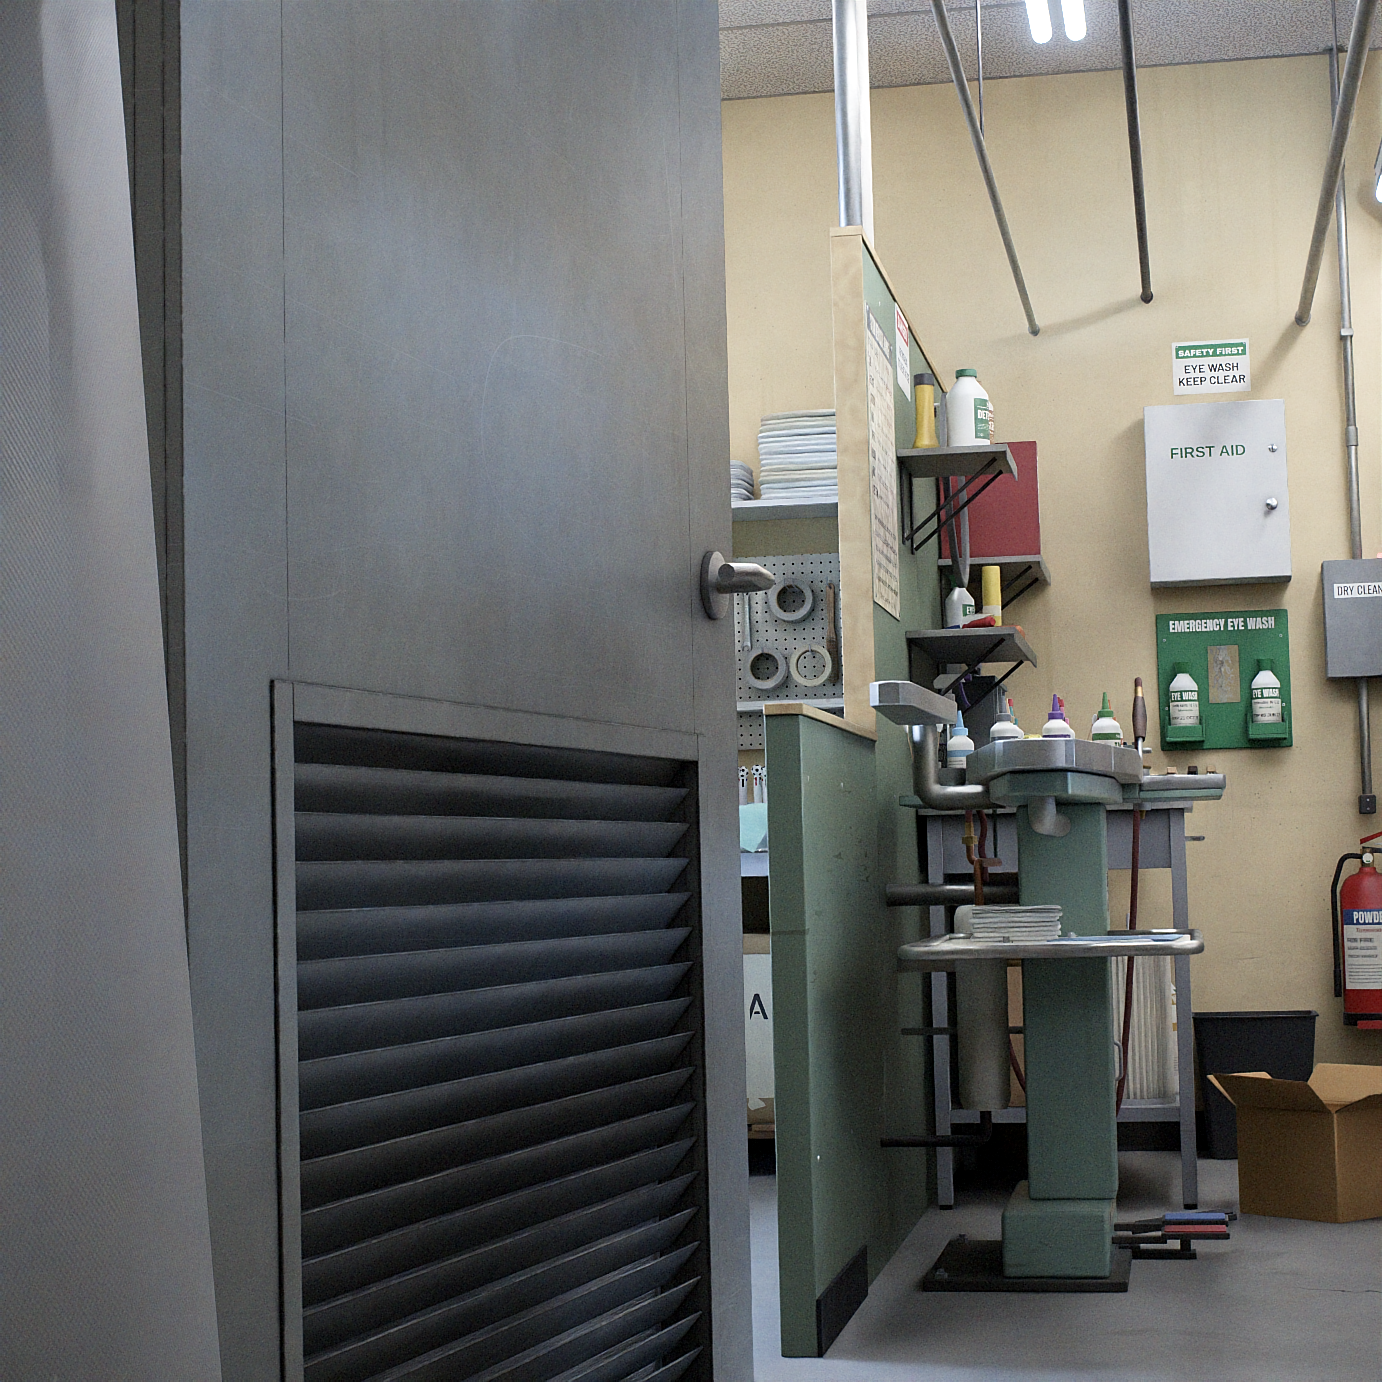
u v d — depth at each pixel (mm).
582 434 2155
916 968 5219
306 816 1670
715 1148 2387
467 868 1916
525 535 2026
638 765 2294
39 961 106
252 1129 1567
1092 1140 4696
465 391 1927
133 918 116
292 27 1684
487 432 1963
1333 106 6706
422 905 1832
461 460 1914
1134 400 6816
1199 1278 4631
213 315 1568
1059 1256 4547
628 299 2277
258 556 1609
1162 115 6850
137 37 1554
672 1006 2333
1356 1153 5319
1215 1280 4604
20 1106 103
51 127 113
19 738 106
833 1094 4260
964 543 6349
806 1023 4017
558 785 2091
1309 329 6741
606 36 2254
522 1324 1969
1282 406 6594
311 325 1692
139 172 1547
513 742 1977
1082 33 5417
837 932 4381
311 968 1671
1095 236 6864
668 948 2360
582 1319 2147
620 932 2277
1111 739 5004
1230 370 6771
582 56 2195
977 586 6865
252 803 1587
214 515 1558
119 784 116
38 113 112
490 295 1981
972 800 4915
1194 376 6788
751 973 6308
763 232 7039
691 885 2387
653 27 2376
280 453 1643
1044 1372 3815
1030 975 4737
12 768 105
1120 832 5632
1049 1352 3971
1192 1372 3783
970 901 5040
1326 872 6644
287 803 1624
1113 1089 4729
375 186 1794
